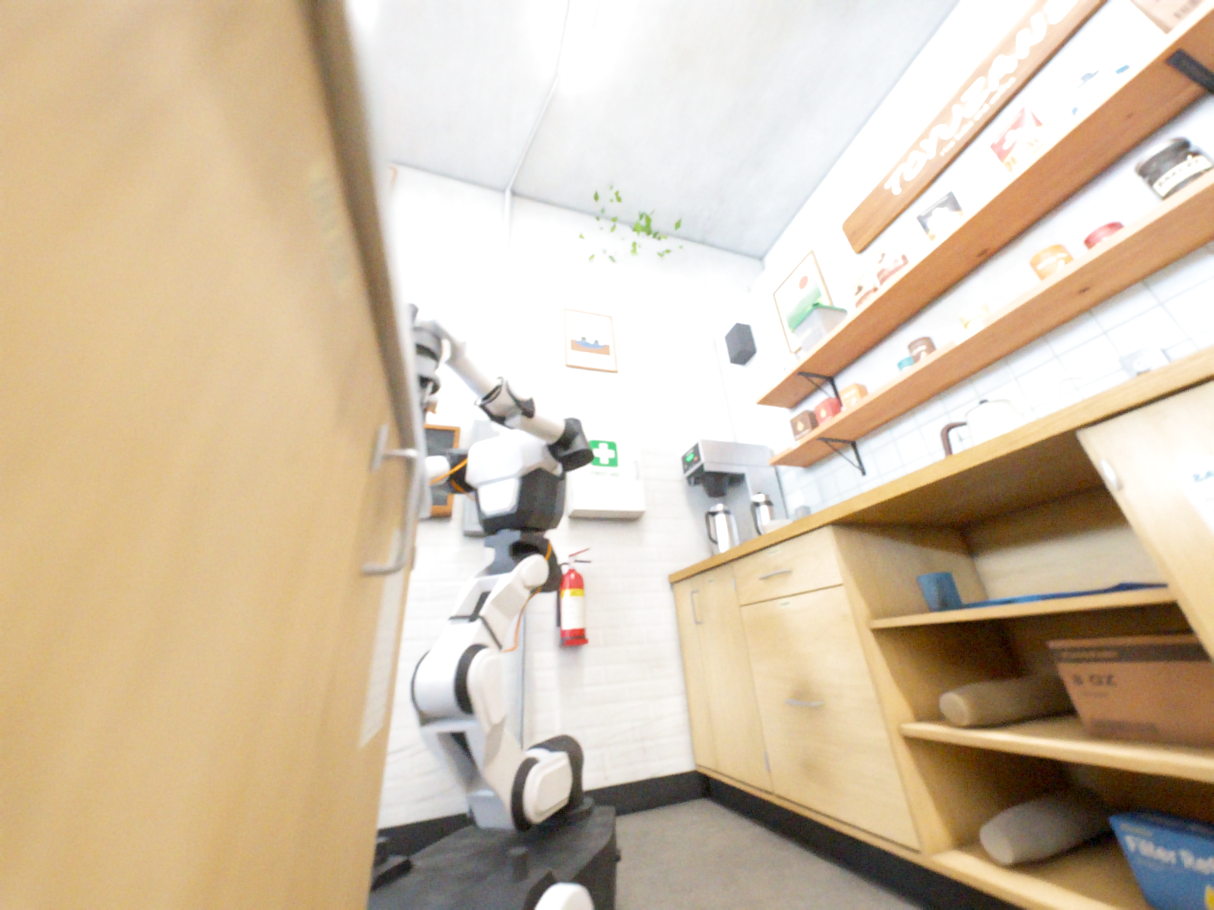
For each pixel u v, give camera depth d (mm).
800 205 3334
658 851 1369
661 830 1526
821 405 1905
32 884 107
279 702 253
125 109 114
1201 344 1013
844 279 2042
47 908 112
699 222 3403
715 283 3414
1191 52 960
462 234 2762
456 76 2446
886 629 1184
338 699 389
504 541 1278
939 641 1226
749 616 1596
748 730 1549
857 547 1278
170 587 149
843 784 1165
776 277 2521
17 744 100
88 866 124
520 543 1408
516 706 1744
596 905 934
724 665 1718
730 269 3564
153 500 137
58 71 96
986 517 1366
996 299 1430
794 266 2381
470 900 780
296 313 230
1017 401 1347
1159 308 1081
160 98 126
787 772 1358
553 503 1407
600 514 2166
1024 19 1396
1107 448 736
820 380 2075
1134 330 1119
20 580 98
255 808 233
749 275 3617
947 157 1597
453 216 2805
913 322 1699
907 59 2532
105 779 127
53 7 94
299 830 311
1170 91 1029
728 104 2674
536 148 2822
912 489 1033
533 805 1013
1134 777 1050
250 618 209
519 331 2574
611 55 2412
